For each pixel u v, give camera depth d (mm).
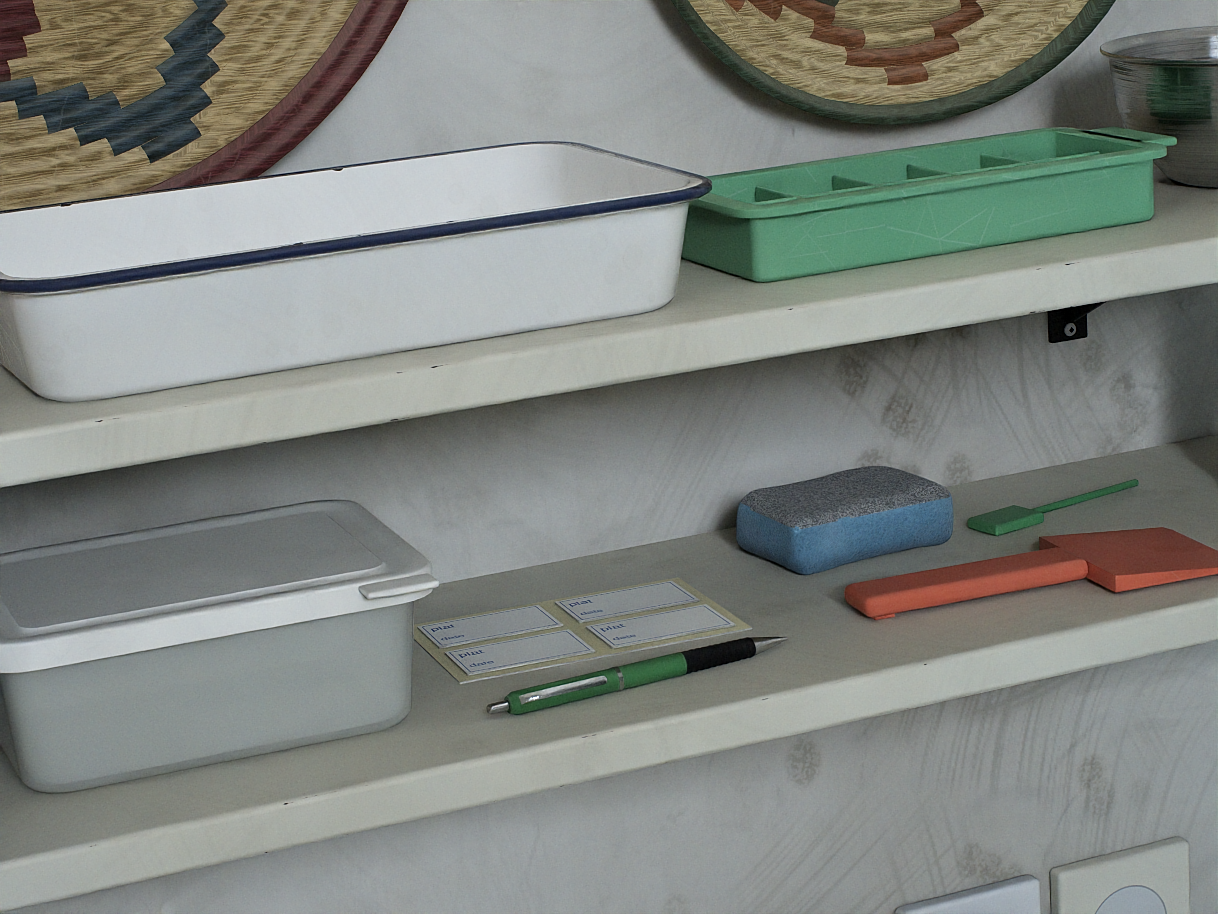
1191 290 1482
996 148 1294
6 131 1208
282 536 1188
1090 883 1520
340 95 1242
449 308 1090
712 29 1317
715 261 1202
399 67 1284
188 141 1233
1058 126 1429
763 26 1337
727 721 1150
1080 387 1466
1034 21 1390
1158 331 1479
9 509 1254
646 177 1170
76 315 1029
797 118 1369
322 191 1227
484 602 1308
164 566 1157
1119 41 1358
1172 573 1255
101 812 1082
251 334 1060
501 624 1268
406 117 1290
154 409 1029
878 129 1388
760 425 1396
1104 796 1527
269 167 1237
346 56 1245
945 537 1338
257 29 1241
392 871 1366
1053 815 1516
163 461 1278
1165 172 1326
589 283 1111
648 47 1330
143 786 1106
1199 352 1492
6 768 1137
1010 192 1209
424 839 1369
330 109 1243
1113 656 1220
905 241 1193
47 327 1031
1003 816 1503
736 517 1347
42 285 1014
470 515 1343
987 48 1384
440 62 1291
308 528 1197
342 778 1099
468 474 1339
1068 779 1515
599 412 1359
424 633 1263
